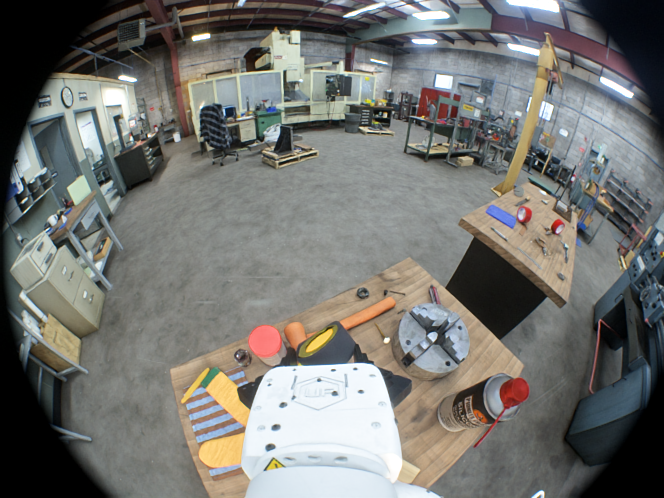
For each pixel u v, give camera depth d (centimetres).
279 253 191.1
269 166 357.1
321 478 5.1
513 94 587.2
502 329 102.1
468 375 45.3
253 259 183.5
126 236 198.7
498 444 72.8
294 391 12.8
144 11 162.8
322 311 60.4
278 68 484.7
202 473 23.3
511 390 22.2
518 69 501.5
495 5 240.7
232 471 25.6
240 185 297.7
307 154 377.8
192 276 162.7
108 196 303.5
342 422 9.6
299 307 150.3
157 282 152.4
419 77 941.0
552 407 79.6
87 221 112.8
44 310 52.8
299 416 10.1
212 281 161.1
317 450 6.7
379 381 14.0
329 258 189.5
